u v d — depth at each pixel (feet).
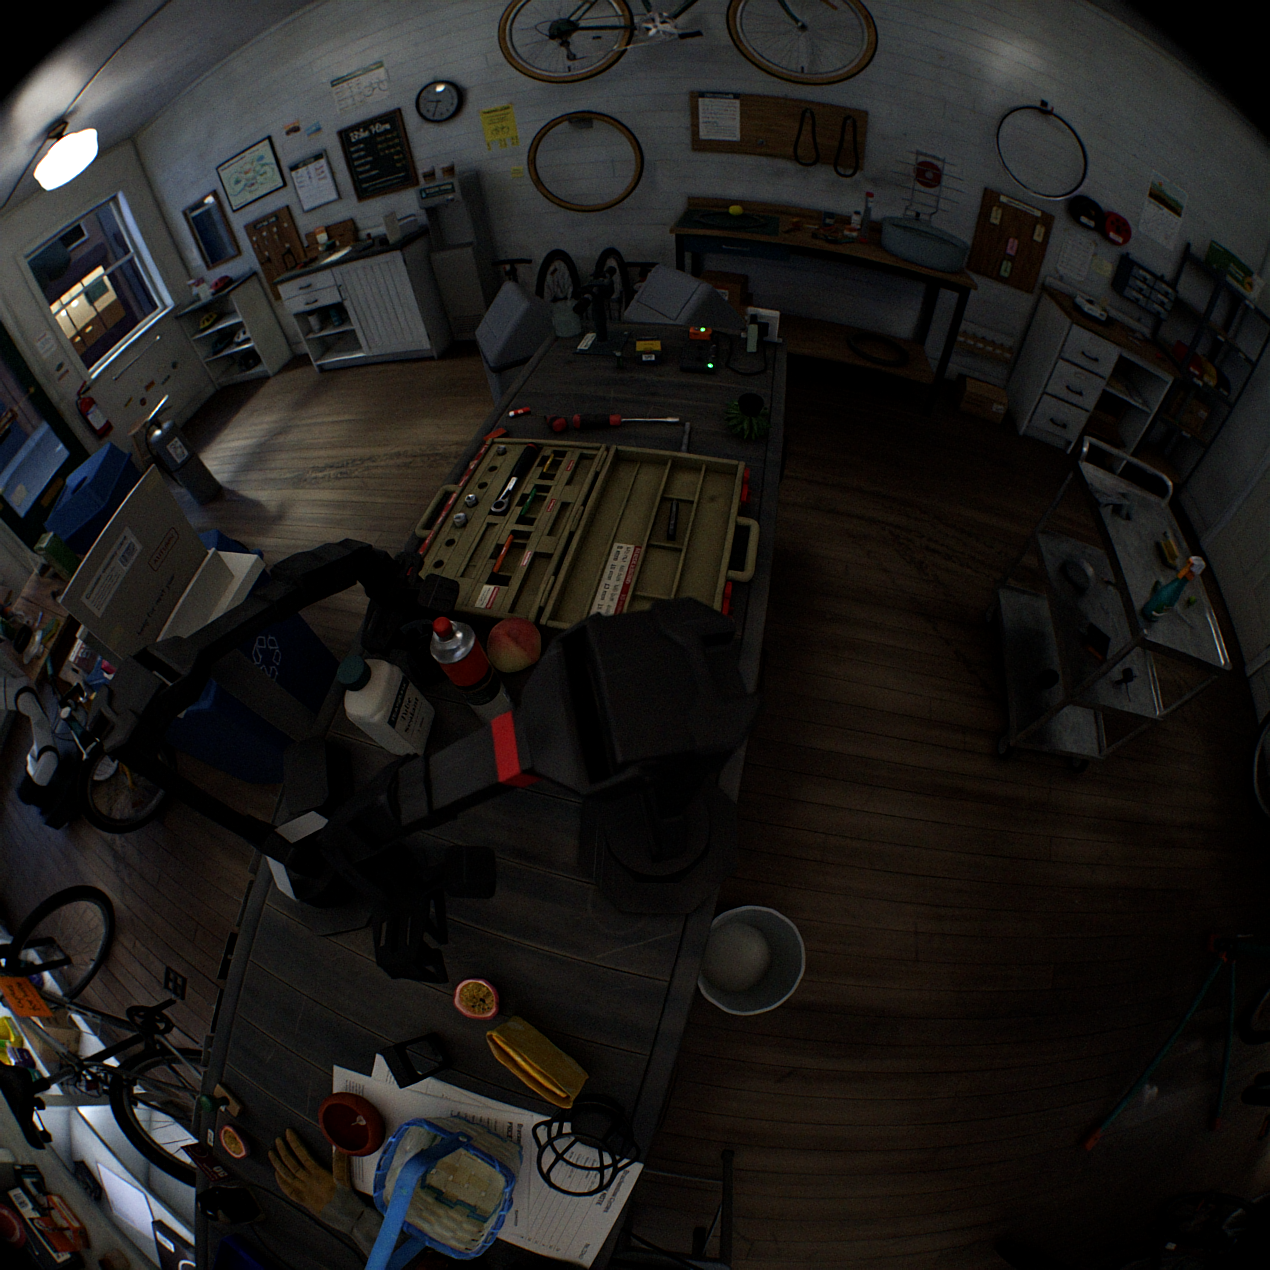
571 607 2.798
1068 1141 2.617
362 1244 1.188
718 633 0.993
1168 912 3.641
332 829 1.255
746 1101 3.685
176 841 5.184
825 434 7.720
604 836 2.213
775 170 6.107
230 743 4.267
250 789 5.508
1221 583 5.687
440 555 2.969
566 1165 1.530
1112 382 6.068
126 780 4.618
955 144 4.362
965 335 7.452
